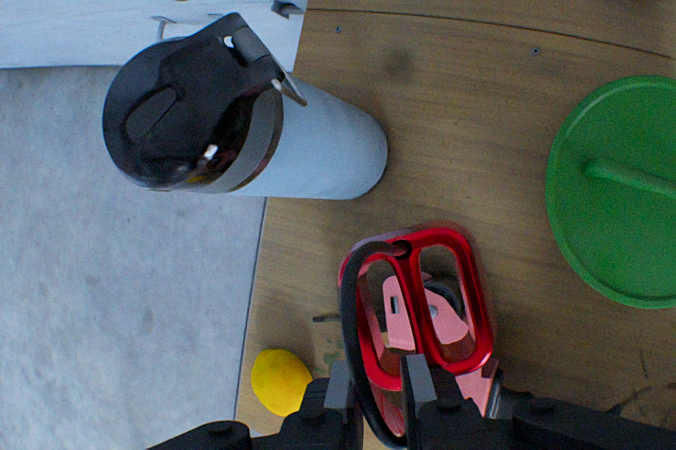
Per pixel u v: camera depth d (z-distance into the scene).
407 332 0.389
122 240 1.704
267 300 0.502
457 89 0.427
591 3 0.378
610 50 0.375
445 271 0.438
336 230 0.473
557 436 0.083
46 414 1.966
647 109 0.267
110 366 1.764
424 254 0.444
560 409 0.092
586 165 0.272
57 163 1.839
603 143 0.279
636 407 0.377
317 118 0.303
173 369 1.643
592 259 0.284
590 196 0.284
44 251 1.889
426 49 0.435
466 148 0.427
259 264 0.504
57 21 1.009
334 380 0.127
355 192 0.422
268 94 0.252
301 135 0.285
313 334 0.486
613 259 0.280
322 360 0.483
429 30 0.433
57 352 1.892
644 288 0.272
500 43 0.411
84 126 1.770
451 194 0.433
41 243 1.896
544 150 0.402
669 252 0.266
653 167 0.268
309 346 0.488
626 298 0.275
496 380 0.376
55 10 0.904
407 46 0.441
